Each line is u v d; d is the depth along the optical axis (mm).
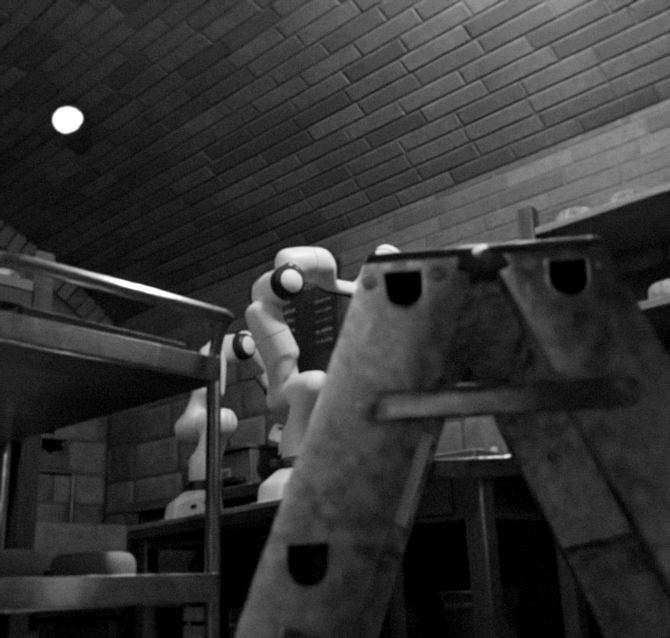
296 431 2364
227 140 3746
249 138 3699
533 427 1039
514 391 658
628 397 647
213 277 4456
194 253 4392
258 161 3785
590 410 651
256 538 2961
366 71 3252
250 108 3564
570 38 2891
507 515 2471
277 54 3301
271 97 3485
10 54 3547
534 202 3192
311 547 700
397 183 3588
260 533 2798
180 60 3436
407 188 3589
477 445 3146
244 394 4129
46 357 1192
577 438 1029
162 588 1197
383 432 664
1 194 4493
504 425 1044
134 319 4951
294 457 2339
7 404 1474
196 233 4287
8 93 3781
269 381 2443
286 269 2412
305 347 3886
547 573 2852
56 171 4233
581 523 999
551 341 671
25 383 1333
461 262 698
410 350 682
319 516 650
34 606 1053
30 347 1141
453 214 3452
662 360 657
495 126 3230
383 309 695
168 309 4730
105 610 3466
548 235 2702
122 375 1307
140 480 4581
